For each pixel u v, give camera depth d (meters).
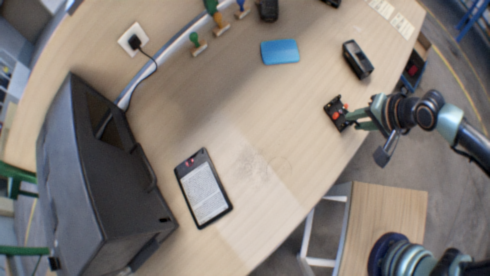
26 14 3.527
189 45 0.593
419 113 0.177
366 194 0.491
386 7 0.541
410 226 0.428
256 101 0.499
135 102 0.567
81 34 0.310
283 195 0.428
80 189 0.207
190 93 0.537
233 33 0.578
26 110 0.242
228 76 0.533
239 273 0.391
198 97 0.529
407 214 0.442
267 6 0.542
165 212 0.408
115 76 0.495
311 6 0.574
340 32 0.528
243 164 0.460
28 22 4.019
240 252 0.405
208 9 0.587
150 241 0.347
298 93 0.489
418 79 1.166
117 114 0.486
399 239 0.392
